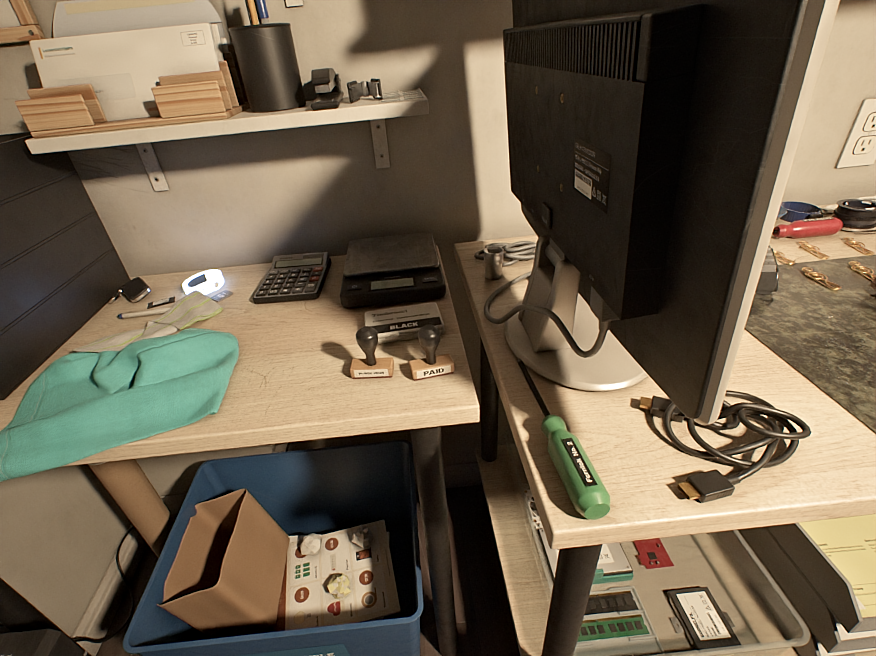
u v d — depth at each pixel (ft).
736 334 0.864
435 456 1.871
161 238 2.694
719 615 2.450
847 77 2.443
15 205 1.941
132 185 2.514
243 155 2.465
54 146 1.941
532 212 1.736
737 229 0.767
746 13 0.667
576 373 1.576
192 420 1.584
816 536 2.385
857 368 1.524
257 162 2.490
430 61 2.275
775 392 1.472
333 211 2.671
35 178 2.063
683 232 0.925
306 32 2.174
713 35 0.741
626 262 1.007
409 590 3.387
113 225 2.632
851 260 2.150
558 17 1.373
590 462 1.205
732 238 0.783
